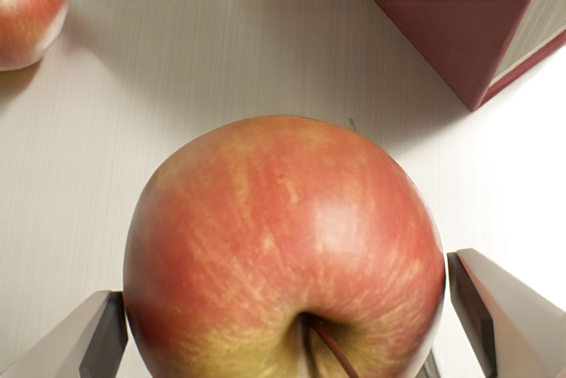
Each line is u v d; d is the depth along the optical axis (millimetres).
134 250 173
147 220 173
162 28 459
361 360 171
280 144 173
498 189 433
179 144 438
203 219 164
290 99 447
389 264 165
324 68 453
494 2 364
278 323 163
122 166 433
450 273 183
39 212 424
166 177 176
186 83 449
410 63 455
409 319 170
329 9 465
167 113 443
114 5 463
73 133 438
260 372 165
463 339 409
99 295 181
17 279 413
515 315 143
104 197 428
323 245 161
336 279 162
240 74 451
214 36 458
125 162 434
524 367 134
